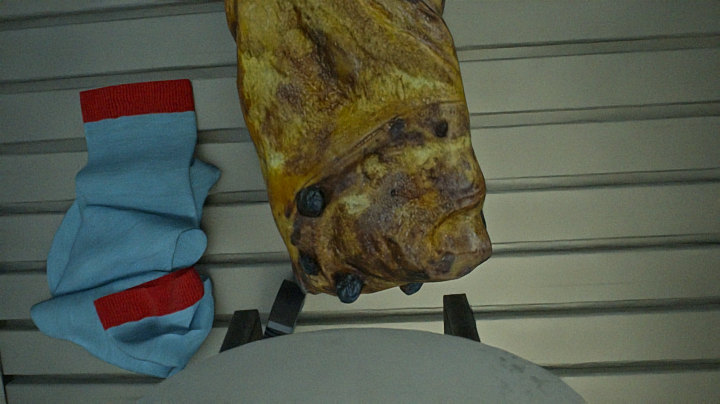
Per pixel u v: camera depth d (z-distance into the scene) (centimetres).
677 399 37.7
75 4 37.2
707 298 37.8
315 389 5.6
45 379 42.0
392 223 23.2
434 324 38.2
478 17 35.4
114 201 37.3
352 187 23.3
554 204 36.6
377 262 24.1
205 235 37.1
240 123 37.4
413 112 22.5
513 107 36.0
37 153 38.8
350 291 25.4
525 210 36.8
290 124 23.5
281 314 35.5
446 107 23.2
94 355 39.9
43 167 38.8
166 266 38.4
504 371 6.2
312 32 22.7
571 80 35.5
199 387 6.1
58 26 37.4
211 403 5.7
